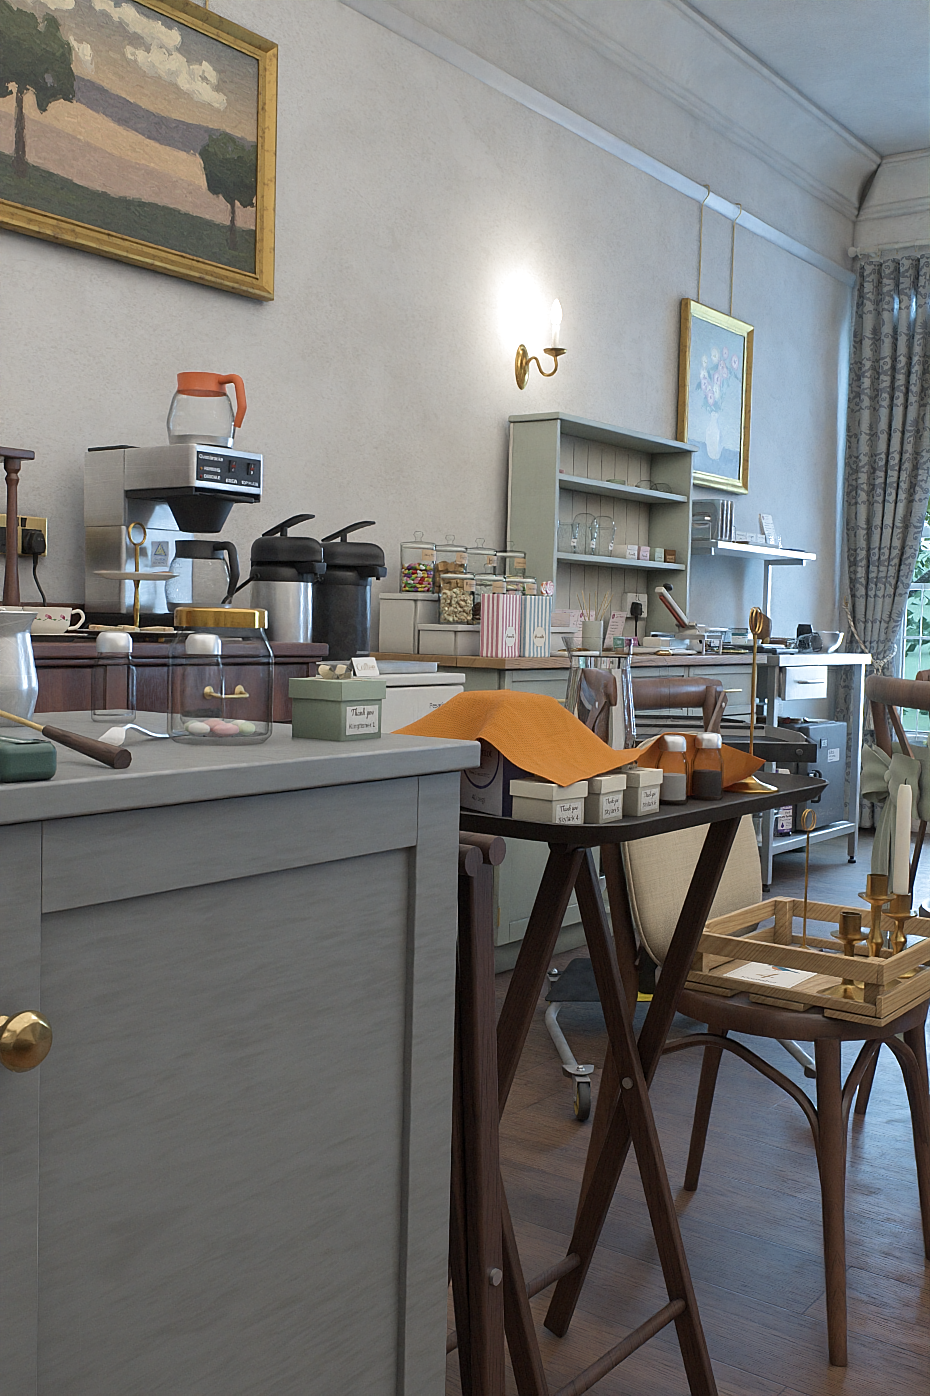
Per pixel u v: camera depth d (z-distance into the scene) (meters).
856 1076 1.915
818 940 2.213
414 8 4.026
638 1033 3.303
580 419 4.425
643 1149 1.771
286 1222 0.990
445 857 1.106
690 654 4.628
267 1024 0.964
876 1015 1.822
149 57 3.234
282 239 3.647
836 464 6.737
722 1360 1.839
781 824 5.317
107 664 2.572
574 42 4.705
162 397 3.351
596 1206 1.840
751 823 2.294
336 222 3.809
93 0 3.100
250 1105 0.955
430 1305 1.122
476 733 1.462
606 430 4.577
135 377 3.282
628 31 4.888
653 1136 1.767
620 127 4.972
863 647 6.661
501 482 4.499
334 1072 1.024
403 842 1.062
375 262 3.947
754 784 1.730
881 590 6.588
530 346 4.591
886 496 6.553
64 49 3.046
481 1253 1.203
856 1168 2.507
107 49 3.138
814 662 5.288
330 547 3.446
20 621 1.139
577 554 4.498
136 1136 0.874
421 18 4.053
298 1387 1.010
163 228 3.294
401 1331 1.100
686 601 5.100
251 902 0.945
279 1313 0.990
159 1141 0.890
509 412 4.515
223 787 0.891
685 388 5.381
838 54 5.330
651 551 4.968
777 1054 3.167
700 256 5.488
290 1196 0.992
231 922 0.931
